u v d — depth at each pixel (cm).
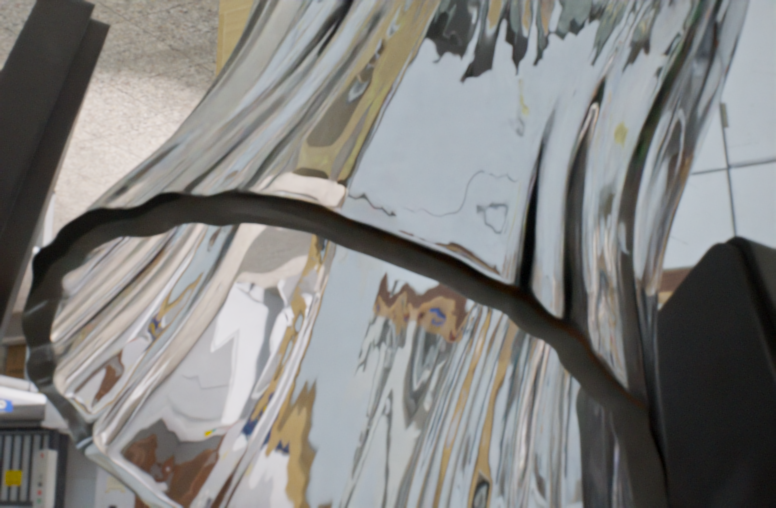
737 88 169.3
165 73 301.0
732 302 11.2
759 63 168.8
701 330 11.6
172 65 296.1
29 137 8.5
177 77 303.5
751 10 172.2
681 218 167.0
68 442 596.2
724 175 165.8
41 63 9.3
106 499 578.1
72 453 616.8
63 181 388.2
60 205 414.9
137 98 317.5
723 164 166.5
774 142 163.6
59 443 591.8
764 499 9.6
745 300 11.0
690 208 166.8
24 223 7.9
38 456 567.7
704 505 10.4
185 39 281.3
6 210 7.8
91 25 10.2
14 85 8.9
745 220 162.0
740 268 11.4
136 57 291.5
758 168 163.6
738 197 163.7
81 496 603.9
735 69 170.4
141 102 320.2
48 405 561.0
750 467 10.0
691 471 10.9
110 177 383.4
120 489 575.8
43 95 8.9
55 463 567.5
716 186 165.9
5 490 631.8
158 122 334.7
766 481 9.7
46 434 599.7
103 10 266.5
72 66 9.6
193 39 281.3
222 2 257.8
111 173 379.4
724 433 10.6
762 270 11.3
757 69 168.6
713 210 164.9
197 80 305.3
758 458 9.9
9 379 362.2
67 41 9.7
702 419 11.0
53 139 8.8
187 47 285.7
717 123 169.0
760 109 166.4
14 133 8.5
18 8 265.5
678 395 11.6
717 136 168.4
